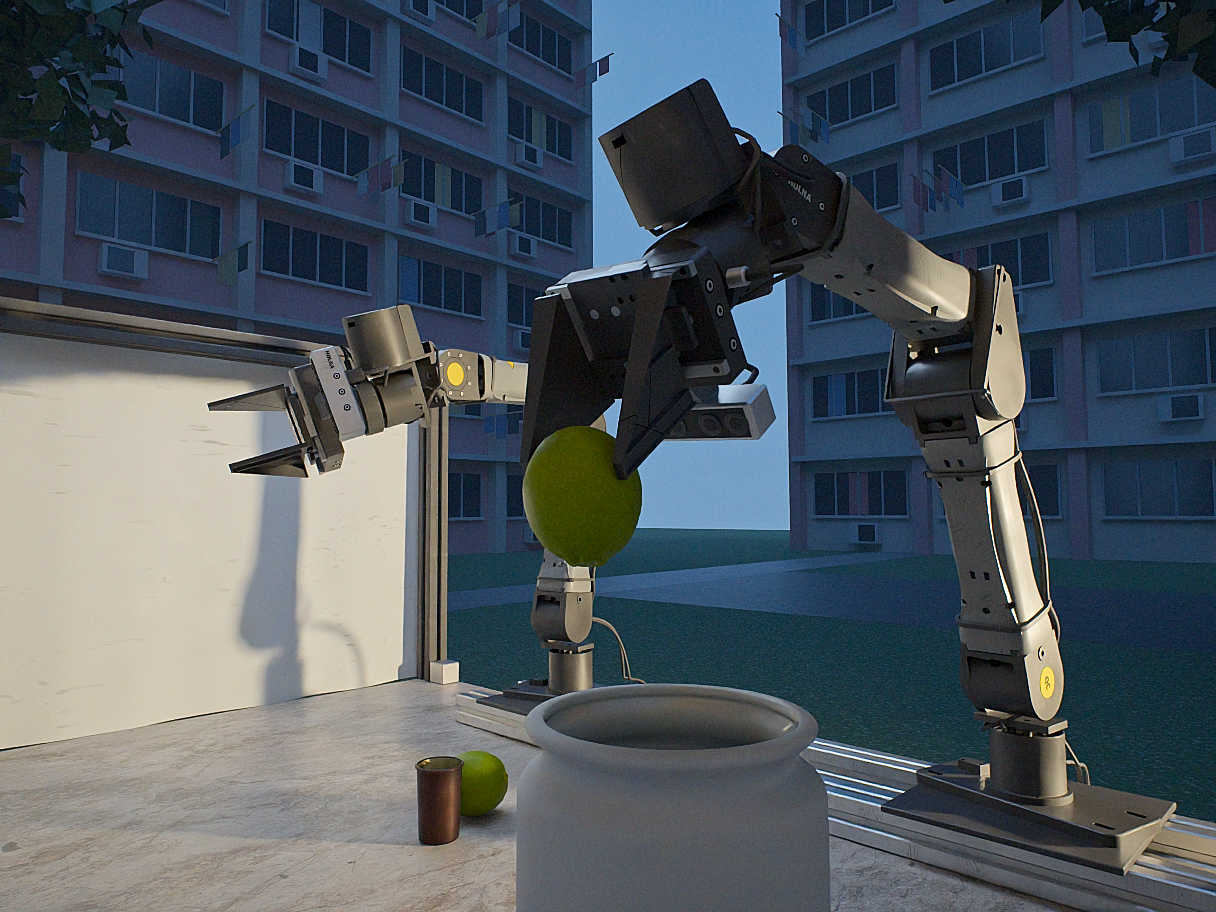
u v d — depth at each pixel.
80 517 1.139
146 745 1.084
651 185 0.472
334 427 0.798
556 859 0.325
